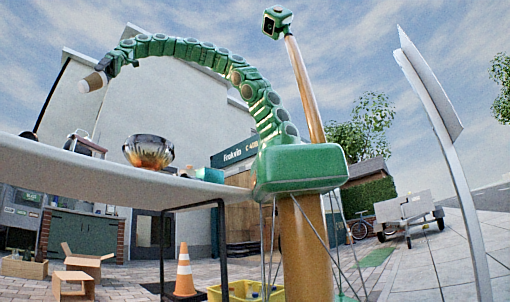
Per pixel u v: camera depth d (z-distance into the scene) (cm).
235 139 781.1
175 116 517.8
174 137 493.2
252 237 482.1
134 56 76.4
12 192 195.5
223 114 659.8
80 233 234.3
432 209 217.2
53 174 42.3
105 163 42.1
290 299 52.1
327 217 402.8
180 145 498.0
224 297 55.8
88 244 236.4
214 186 63.8
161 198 70.5
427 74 51.5
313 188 56.2
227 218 472.1
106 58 61.0
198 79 632.7
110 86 406.3
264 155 58.0
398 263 152.1
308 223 59.0
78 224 237.2
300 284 51.7
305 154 57.7
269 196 61.2
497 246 85.3
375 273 145.2
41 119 410.1
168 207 94.2
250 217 527.1
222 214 68.9
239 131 816.2
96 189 57.5
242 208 519.2
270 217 544.2
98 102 556.1
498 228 120.0
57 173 41.4
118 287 145.8
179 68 588.0
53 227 208.6
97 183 50.0
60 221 219.2
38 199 234.6
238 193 70.3
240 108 876.5
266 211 581.8
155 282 182.3
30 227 183.8
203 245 436.2
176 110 526.9
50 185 54.6
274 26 90.7
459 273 79.4
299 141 75.8
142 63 493.0
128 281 172.1
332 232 397.9
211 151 566.0
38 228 191.4
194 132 546.0
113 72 67.4
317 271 52.2
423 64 51.3
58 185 54.0
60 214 222.8
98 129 358.7
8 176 45.7
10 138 27.2
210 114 616.1
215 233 420.3
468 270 77.0
